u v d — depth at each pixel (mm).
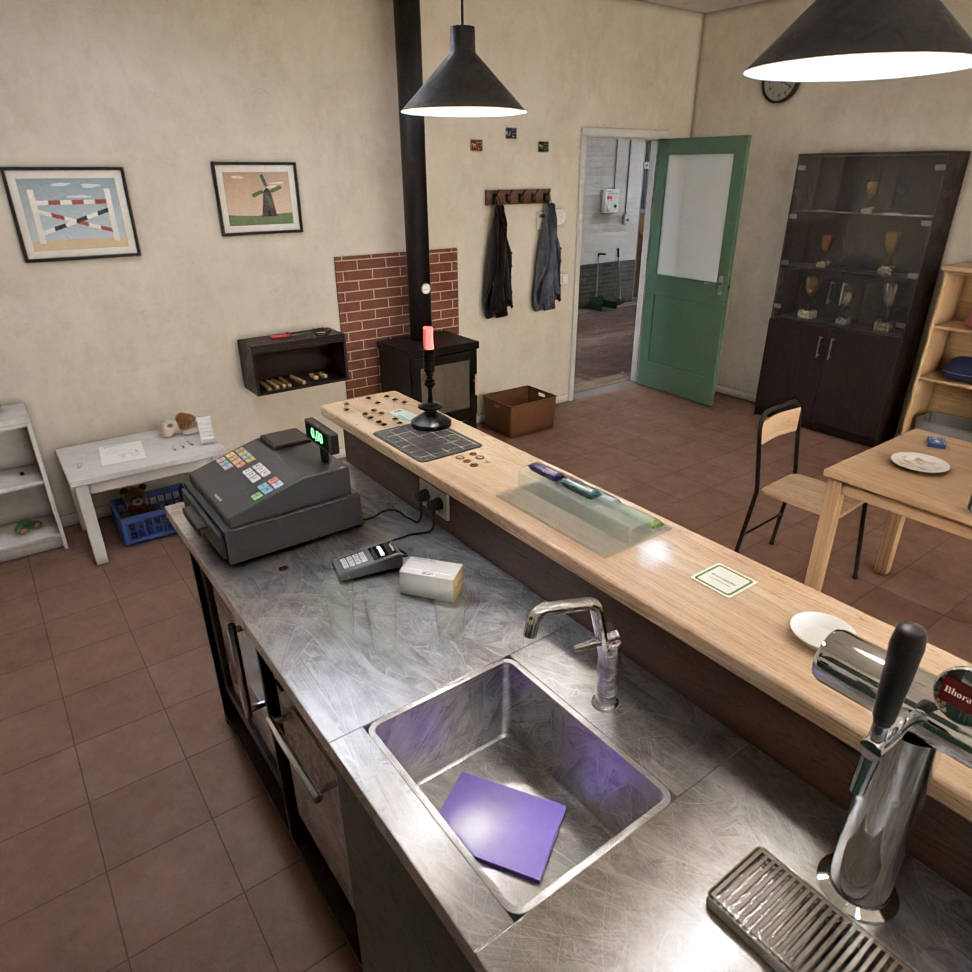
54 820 2139
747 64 5259
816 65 1041
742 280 5759
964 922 947
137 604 3202
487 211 4865
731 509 4085
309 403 4550
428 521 2029
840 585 3338
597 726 1281
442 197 4617
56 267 3466
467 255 4890
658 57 5311
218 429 4244
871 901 944
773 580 1351
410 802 1128
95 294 3607
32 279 3423
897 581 3369
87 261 3536
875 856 911
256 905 1890
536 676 1408
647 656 1412
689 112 5704
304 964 1750
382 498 2172
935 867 1014
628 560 1421
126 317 3731
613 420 5538
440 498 1939
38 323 3501
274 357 4295
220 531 1789
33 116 3213
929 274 4513
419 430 2126
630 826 1087
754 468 4645
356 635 1533
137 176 3540
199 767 2327
